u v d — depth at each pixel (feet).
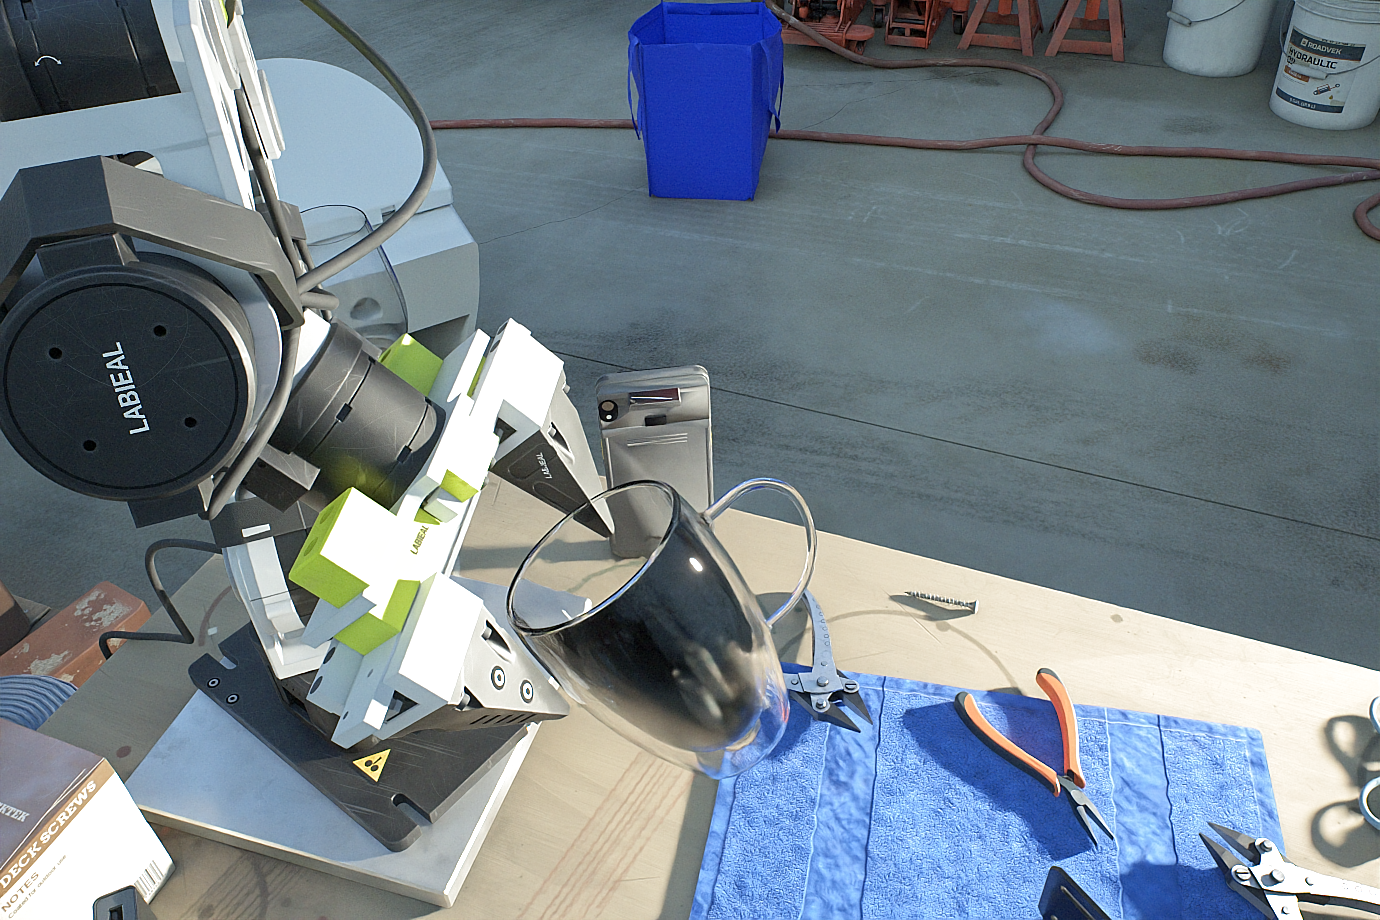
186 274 1.013
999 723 2.285
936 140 9.688
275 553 1.871
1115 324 7.600
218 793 2.187
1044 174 9.130
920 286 8.065
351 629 1.233
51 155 1.013
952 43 11.572
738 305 7.975
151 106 1.025
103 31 1.079
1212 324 7.552
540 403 1.521
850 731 2.285
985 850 2.073
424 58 11.872
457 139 10.295
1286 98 9.800
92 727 2.391
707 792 2.208
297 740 2.235
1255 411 6.834
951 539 6.110
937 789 2.175
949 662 2.428
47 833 1.812
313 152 6.130
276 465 1.218
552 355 1.588
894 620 2.525
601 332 7.787
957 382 7.181
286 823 2.130
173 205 0.978
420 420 1.311
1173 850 2.058
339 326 1.300
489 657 1.283
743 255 8.500
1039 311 7.758
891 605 2.559
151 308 0.927
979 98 10.503
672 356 7.532
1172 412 6.860
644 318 7.898
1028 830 2.100
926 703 2.330
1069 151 9.593
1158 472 6.451
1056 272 8.132
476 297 5.968
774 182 9.386
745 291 8.112
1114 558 5.952
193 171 1.051
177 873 2.123
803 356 7.469
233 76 1.172
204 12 1.123
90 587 6.106
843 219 8.858
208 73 1.027
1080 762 2.207
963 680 2.390
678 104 8.737
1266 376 7.094
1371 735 2.244
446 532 1.341
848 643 2.480
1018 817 2.122
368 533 1.201
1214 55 10.511
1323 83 9.484
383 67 1.552
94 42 1.080
